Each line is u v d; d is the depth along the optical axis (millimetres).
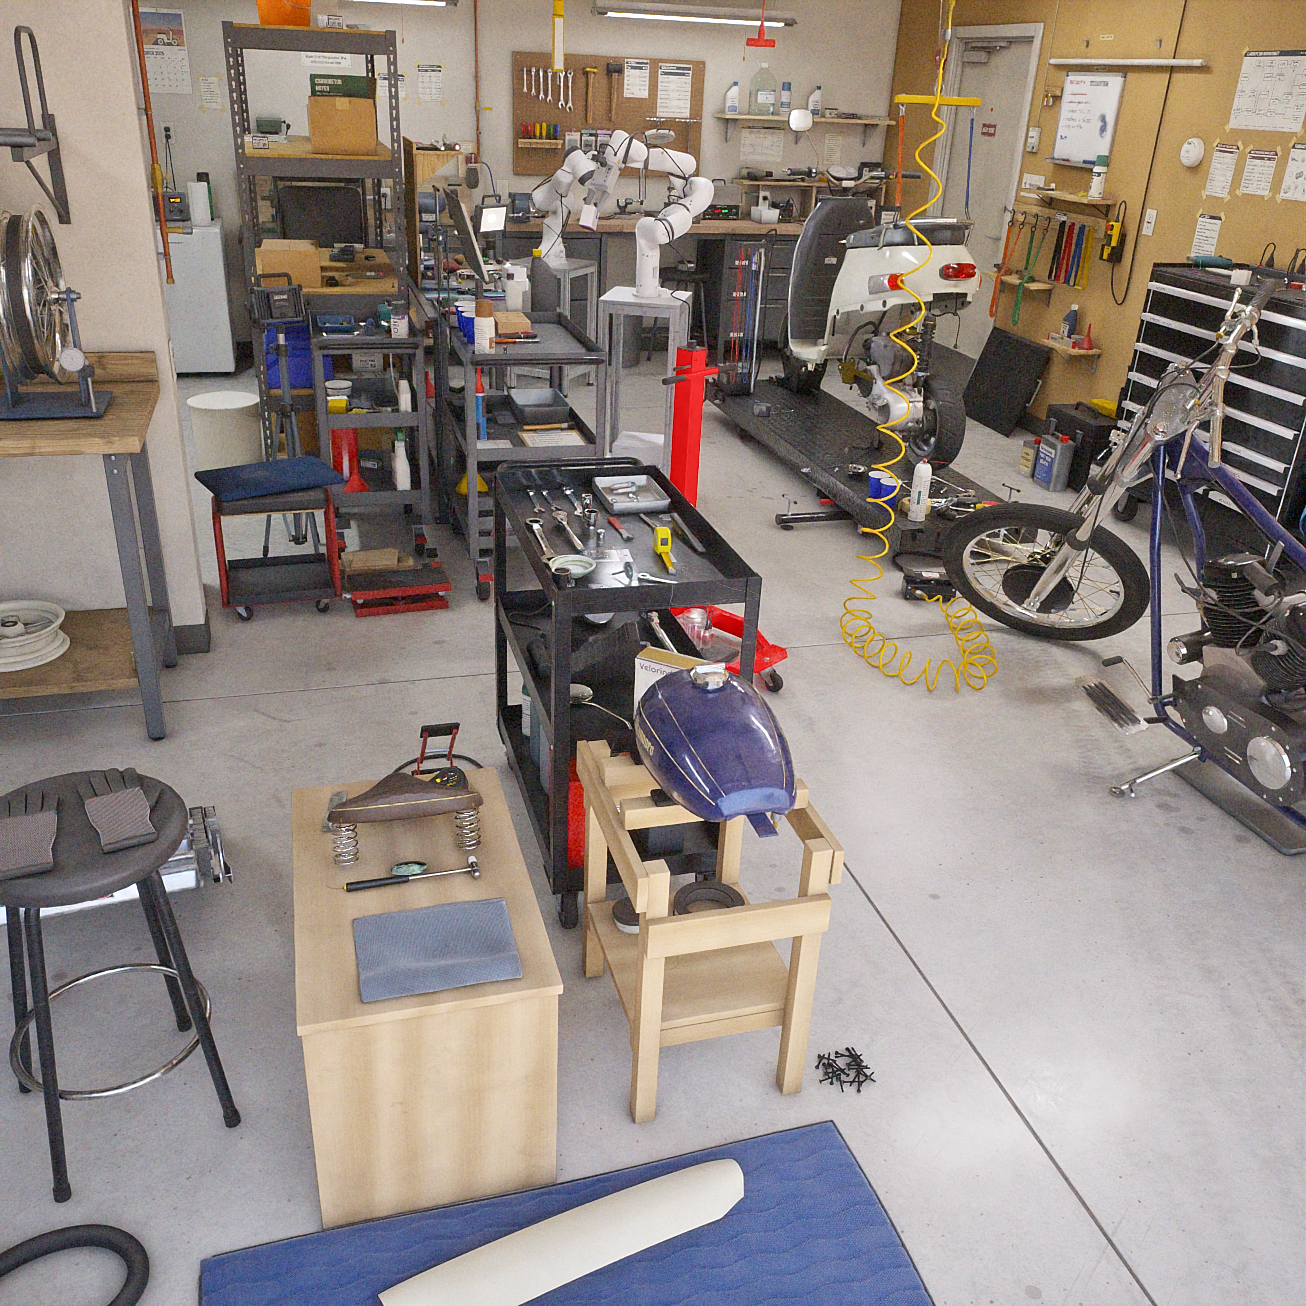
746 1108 2220
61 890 1756
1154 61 5461
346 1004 1790
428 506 4549
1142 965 2634
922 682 3838
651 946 1973
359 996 1806
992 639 4163
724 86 7618
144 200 3213
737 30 7494
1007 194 6830
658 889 1949
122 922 2615
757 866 2903
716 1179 2006
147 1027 2337
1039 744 3507
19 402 3069
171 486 3557
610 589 2284
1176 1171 2132
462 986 1836
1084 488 3667
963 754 3435
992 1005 2498
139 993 2420
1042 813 3172
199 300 6791
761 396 6413
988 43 6837
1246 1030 2464
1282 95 4839
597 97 7417
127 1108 2157
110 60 3056
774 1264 1916
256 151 4512
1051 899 2836
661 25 7361
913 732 3539
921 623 4260
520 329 4395
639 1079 2127
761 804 1886
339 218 5765
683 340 5252
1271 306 4377
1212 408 2847
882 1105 2240
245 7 6727
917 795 3225
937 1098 2262
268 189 7138
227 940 2577
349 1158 1898
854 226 5905
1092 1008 2503
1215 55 5167
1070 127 6138
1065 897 2845
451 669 3776
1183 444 3149
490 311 3883
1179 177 5435
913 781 3289
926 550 4933
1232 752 3024
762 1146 2127
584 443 4275
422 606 4160
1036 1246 1981
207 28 6721
